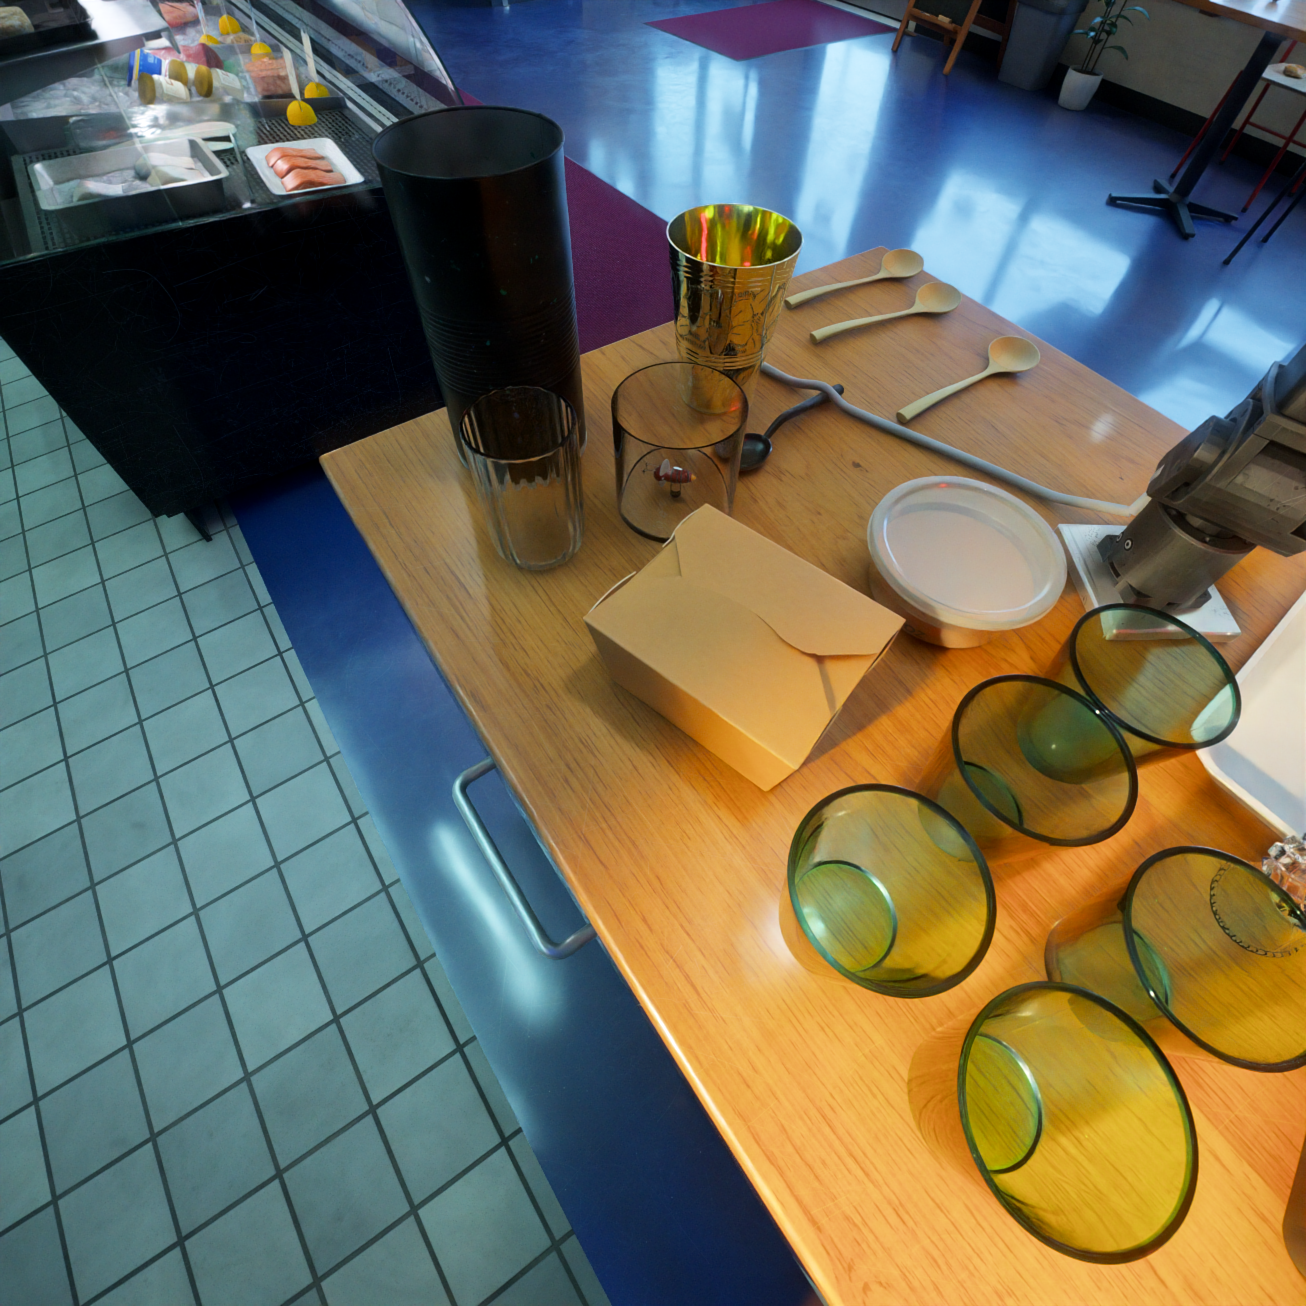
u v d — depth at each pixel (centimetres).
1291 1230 24.0
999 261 247.2
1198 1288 23.6
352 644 145.4
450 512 45.4
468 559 43.1
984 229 261.9
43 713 134.4
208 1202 91.5
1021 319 224.6
